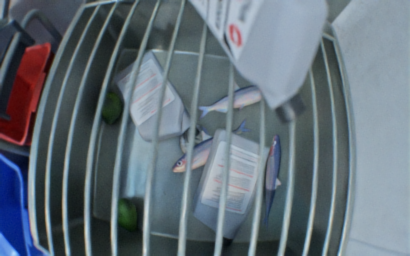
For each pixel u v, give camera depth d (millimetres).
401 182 129
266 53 148
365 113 233
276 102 189
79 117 326
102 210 391
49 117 221
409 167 118
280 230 428
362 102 242
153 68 427
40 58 305
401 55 131
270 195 405
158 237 382
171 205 419
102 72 403
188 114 427
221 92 494
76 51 213
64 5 290
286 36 117
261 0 116
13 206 297
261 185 200
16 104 380
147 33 228
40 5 245
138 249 294
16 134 309
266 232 424
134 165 429
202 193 359
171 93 417
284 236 188
